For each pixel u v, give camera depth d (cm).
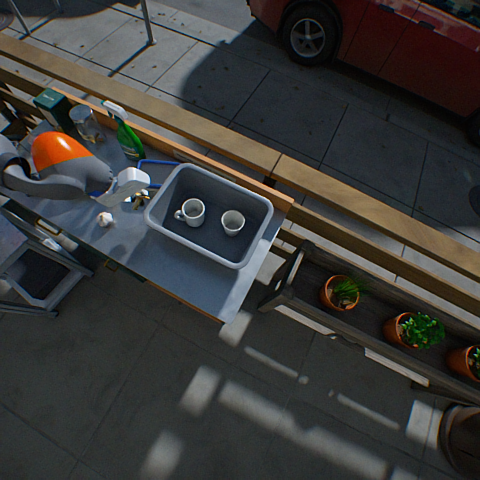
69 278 156.7
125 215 100.0
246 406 152.7
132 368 154.9
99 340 158.8
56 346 154.8
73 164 61.6
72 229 96.0
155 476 135.2
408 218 100.1
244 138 107.3
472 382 118.6
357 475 143.1
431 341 100.0
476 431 136.2
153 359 157.8
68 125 109.9
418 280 118.4
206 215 102.6
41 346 153.9
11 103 172.3
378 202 101.6
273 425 150.0
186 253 96.6
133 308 168.1
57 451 134.7
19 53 116.6
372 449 148.9
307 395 157.7
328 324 117.5
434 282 113.2
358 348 155.6
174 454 140.0
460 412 153.6
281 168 103.2
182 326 166.8
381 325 125.6
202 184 99.5
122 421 143.7
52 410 141.9
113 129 114.2
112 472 133.9
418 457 148.8
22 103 163.0
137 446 139.8
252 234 101.0
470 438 137.1
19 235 108.1
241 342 166.4
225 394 154.2
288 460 143.6
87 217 98.3
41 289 143.7
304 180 102.1
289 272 118.5
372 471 144.4
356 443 149.5
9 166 57.5
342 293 117.9
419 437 153.1
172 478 135.6
